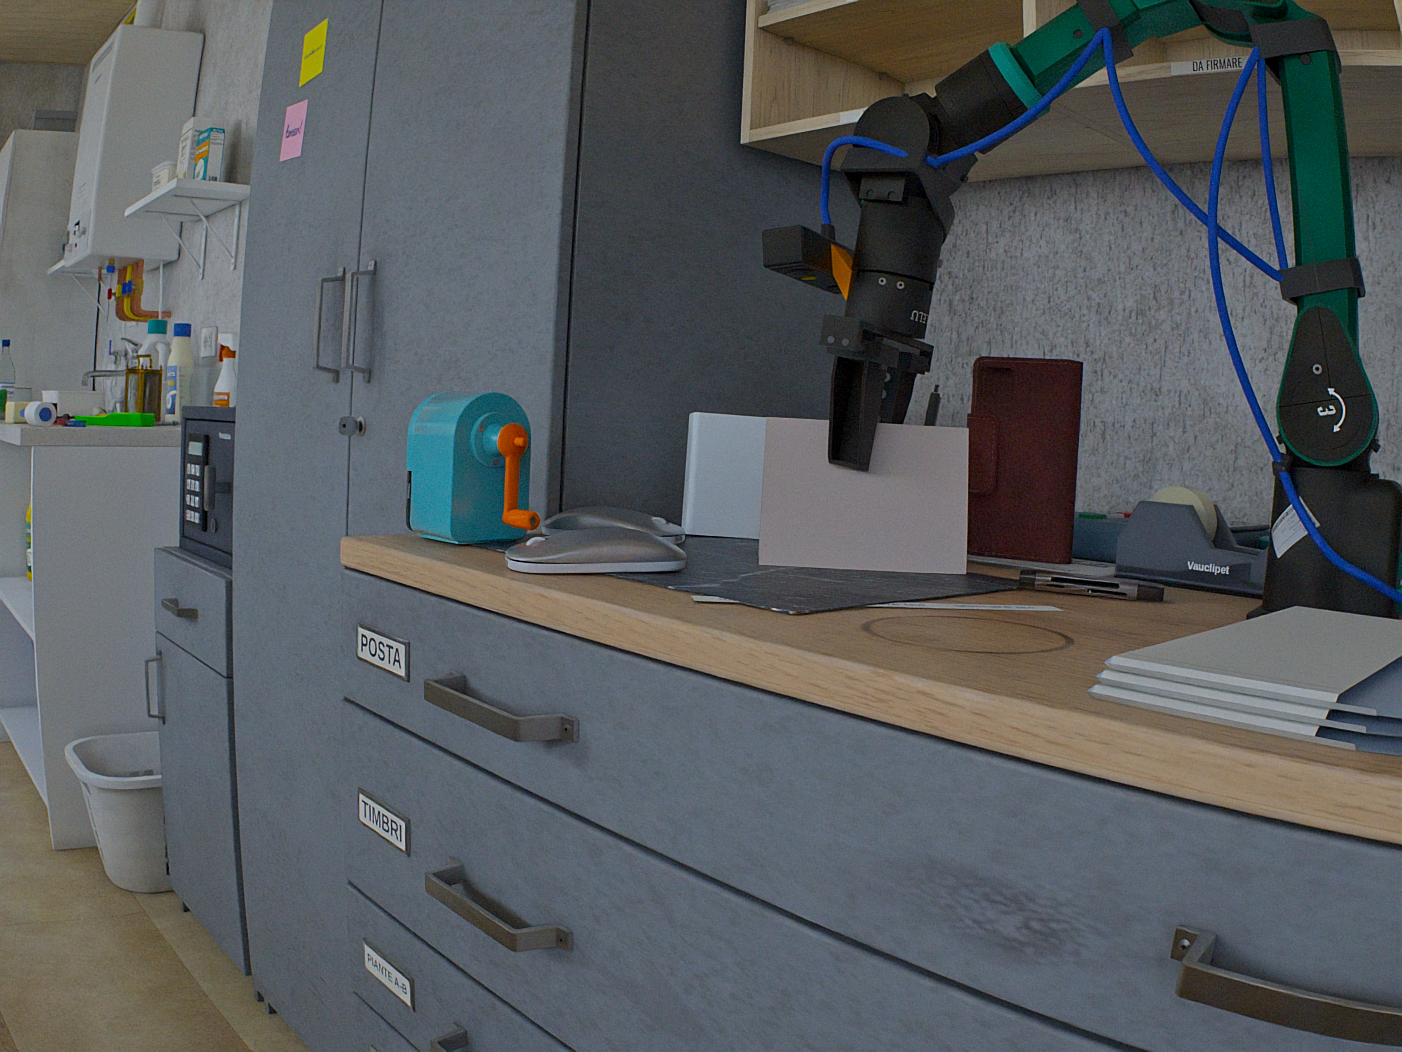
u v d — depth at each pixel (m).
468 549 0.803
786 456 0.794
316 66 1.384
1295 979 0.324
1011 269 1.132
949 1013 0.434
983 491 0.894
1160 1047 0.362
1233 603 0.697
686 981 0.555
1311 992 0.295
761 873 0.515
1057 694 0.427
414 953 0.776
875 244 0.759
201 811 1.774
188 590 1.767
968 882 0.430
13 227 3.772
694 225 1.068
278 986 1.553
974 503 0.901
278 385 1.451
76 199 3.202
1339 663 0.407
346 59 1.315
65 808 2.175
